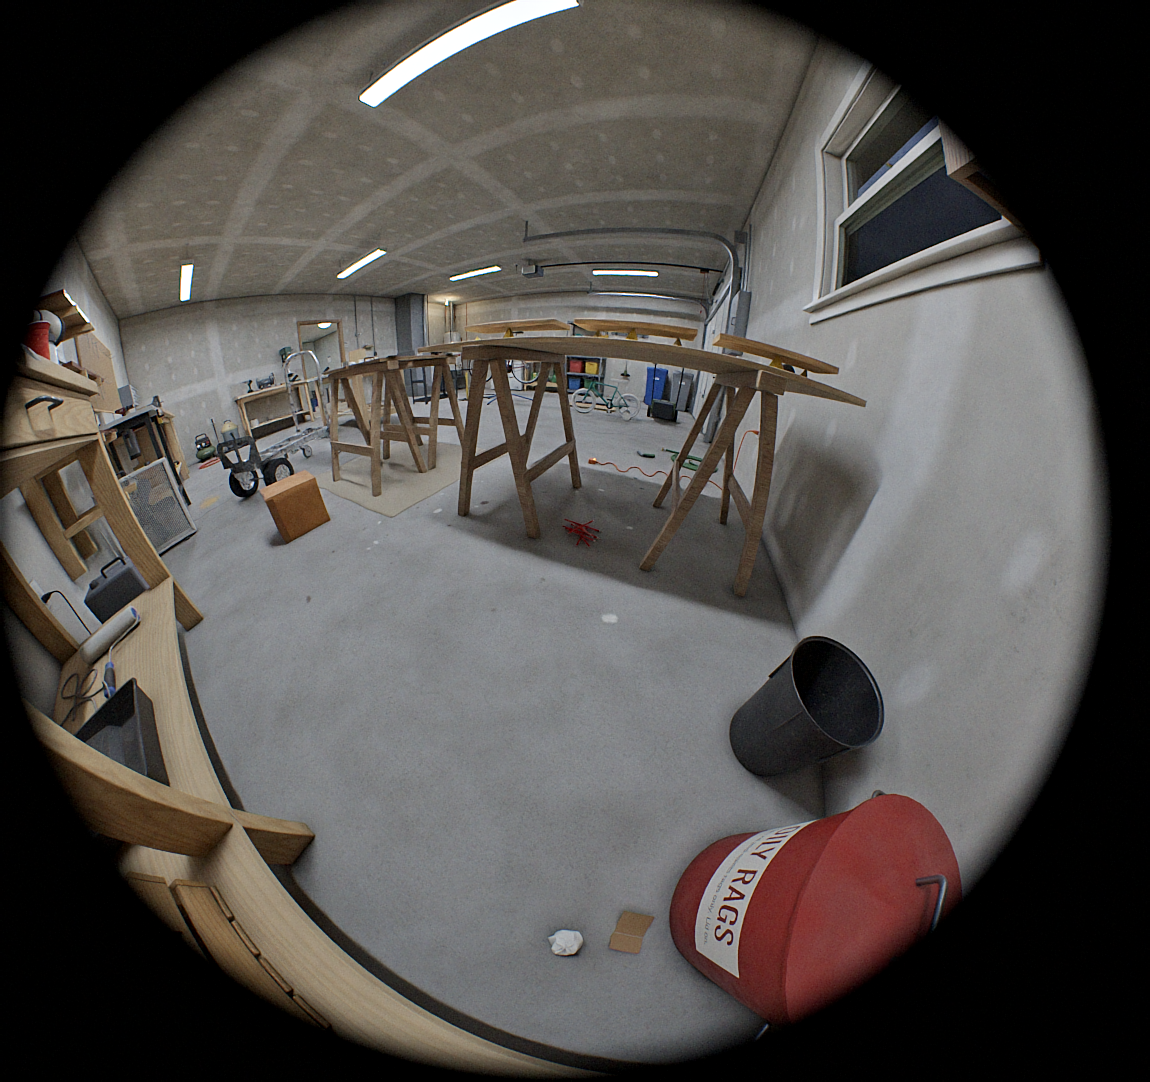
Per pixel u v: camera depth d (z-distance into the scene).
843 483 0.584
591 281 4.512
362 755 0.377
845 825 0.085
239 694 0.376
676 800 0.344
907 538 0.311
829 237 0.448
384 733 0.431
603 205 1.802
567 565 0.966
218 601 0.589
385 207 1.497
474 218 2.078
